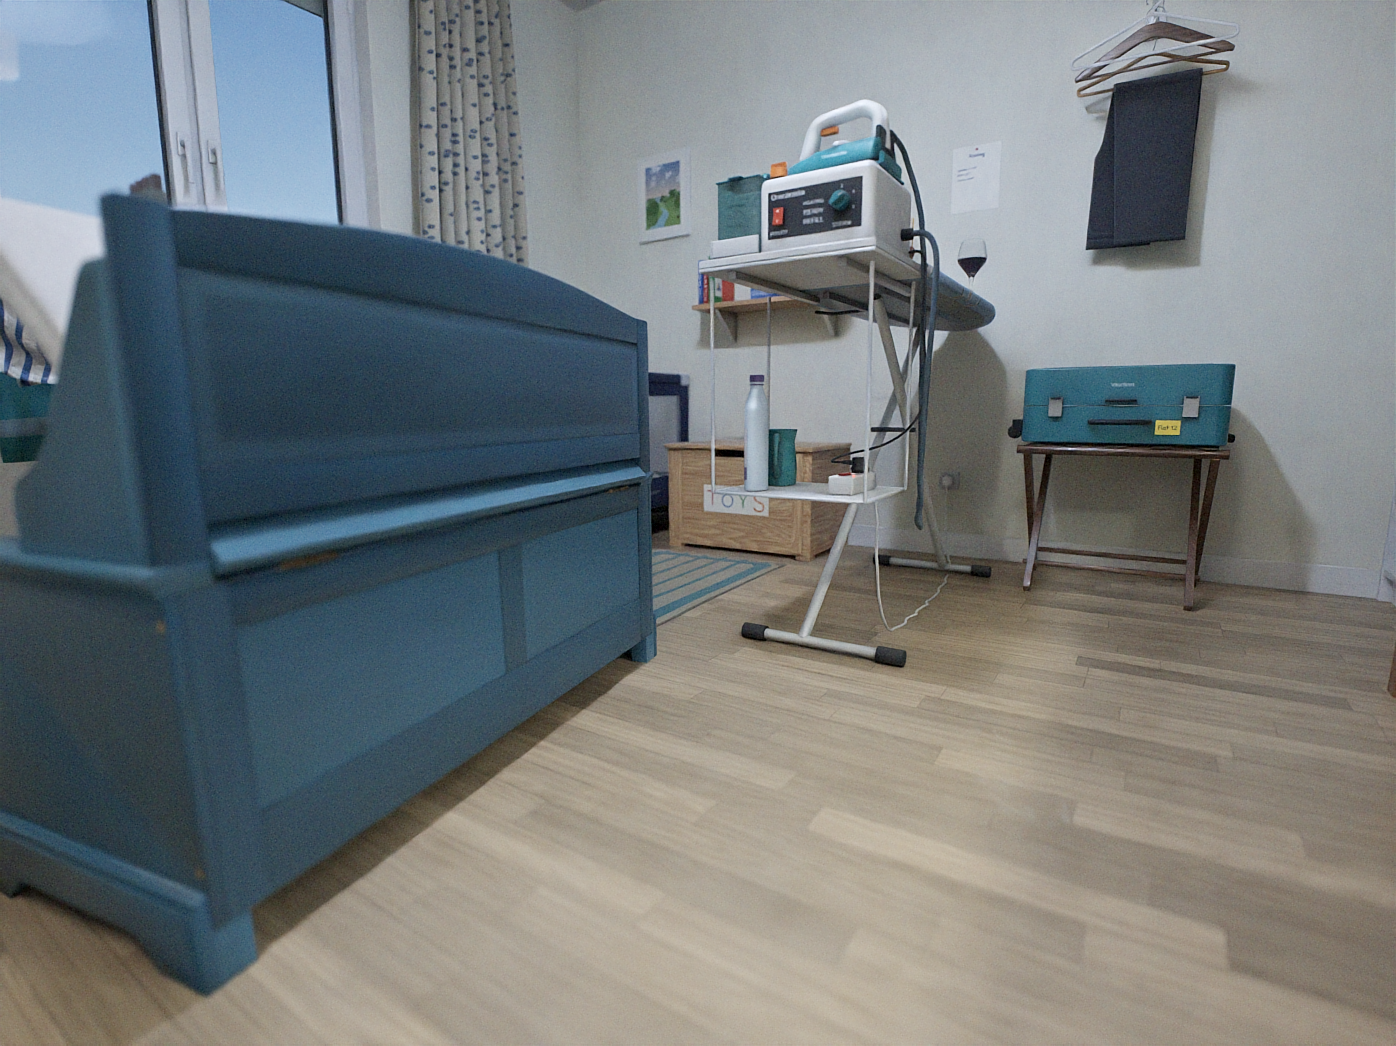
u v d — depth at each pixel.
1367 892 0.821
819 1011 0.677
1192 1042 0.631
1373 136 1.944
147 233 0.603
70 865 0.753
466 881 0.872
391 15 2.594
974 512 2.718
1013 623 1.897
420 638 0.948
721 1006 0.684
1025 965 0.728
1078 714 1.330
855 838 0.954
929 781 1.099
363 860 0.912
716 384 3.265
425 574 0.950
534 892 0.851
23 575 0.710
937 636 1.797
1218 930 0.769
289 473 0.748
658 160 3.231
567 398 1.254
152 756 0.681
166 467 0.631
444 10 2.592
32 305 0.689
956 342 2.660
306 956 0.747
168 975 0.712
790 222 1.364
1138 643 1.724
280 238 0.721
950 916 0.803
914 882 0.863
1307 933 0.759
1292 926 0.771
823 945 0.762
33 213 0.754
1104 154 2.253
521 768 1.151
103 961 0.735
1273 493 2.199
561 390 1.235
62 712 0.734
